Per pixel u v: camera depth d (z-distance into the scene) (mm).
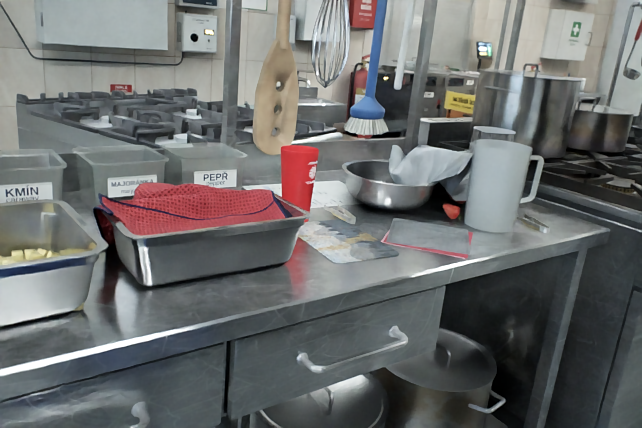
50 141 1983
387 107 6915
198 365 849
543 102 1811
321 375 1008
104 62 2893
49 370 711
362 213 1386
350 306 987
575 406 1697
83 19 2636
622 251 1535
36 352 721
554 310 1525
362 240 1203
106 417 786
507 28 4689
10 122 2742
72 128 1894
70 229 903
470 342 1693
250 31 3305
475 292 1954
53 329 774
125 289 902
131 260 901
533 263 1759
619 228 1535
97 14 2663
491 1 8319
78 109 2146
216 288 933
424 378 1493
